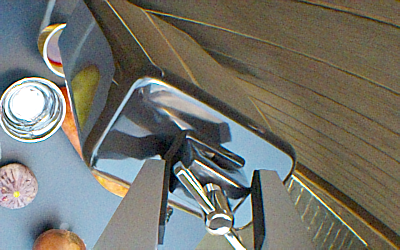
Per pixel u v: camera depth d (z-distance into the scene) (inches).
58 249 23.54
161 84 6.26
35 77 21.27
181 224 27.72
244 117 6.72
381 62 9.77
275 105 29.86
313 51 13.56
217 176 6.14
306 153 41.96
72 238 24.05
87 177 24.63
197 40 26.58
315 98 19.55
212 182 6.20
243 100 7.79
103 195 25.41
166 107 6.49
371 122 15.61
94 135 6.86
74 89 8.61
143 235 5.61
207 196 5.66
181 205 7.63
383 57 9.37
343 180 38.56
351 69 12.22
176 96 6.37
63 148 23.47
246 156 7.04
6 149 22.79
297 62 16.29
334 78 14.50
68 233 24.18
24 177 22.05
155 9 25.08
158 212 5.85
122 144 6.86
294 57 15.95
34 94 20.74
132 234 5.64
